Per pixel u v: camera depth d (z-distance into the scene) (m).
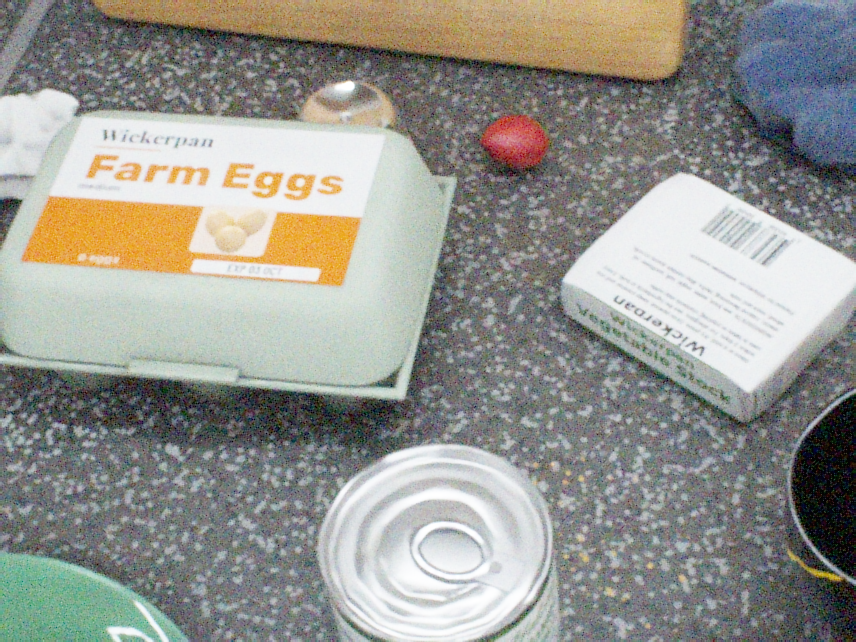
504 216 0.678
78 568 0.567
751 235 0.627
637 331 0.610
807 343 0.601
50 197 0.610
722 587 0.562
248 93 0.739
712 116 0.702
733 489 0.586
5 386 0.648
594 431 0.607
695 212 0.637
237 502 0.603
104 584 0.564
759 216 0.633
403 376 0.588
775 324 0.600
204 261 0.582
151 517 0.603
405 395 0.626
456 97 0.724
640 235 0.633
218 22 0.756
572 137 0.702
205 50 0.760
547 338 0.636
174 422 0.629
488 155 0.700
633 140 0.697
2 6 0.794
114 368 0.604
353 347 0.576
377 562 0.490
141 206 0.602
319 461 0.611
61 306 0.590
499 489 0.501
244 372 0.592
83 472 0.618
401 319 0.588
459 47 0.728
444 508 0.498
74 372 0.623
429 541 0.492
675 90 0.713
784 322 0.600
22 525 0.606
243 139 0.619
